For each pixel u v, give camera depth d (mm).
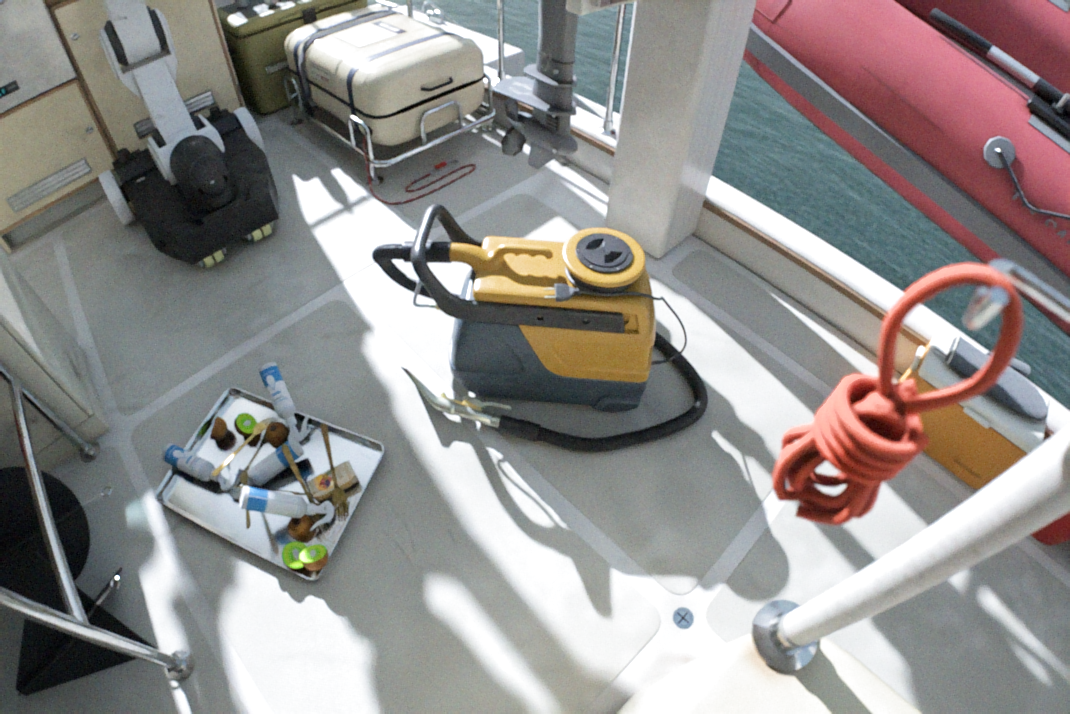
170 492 1079
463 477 1137
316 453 1160
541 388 1202
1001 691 809
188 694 824
